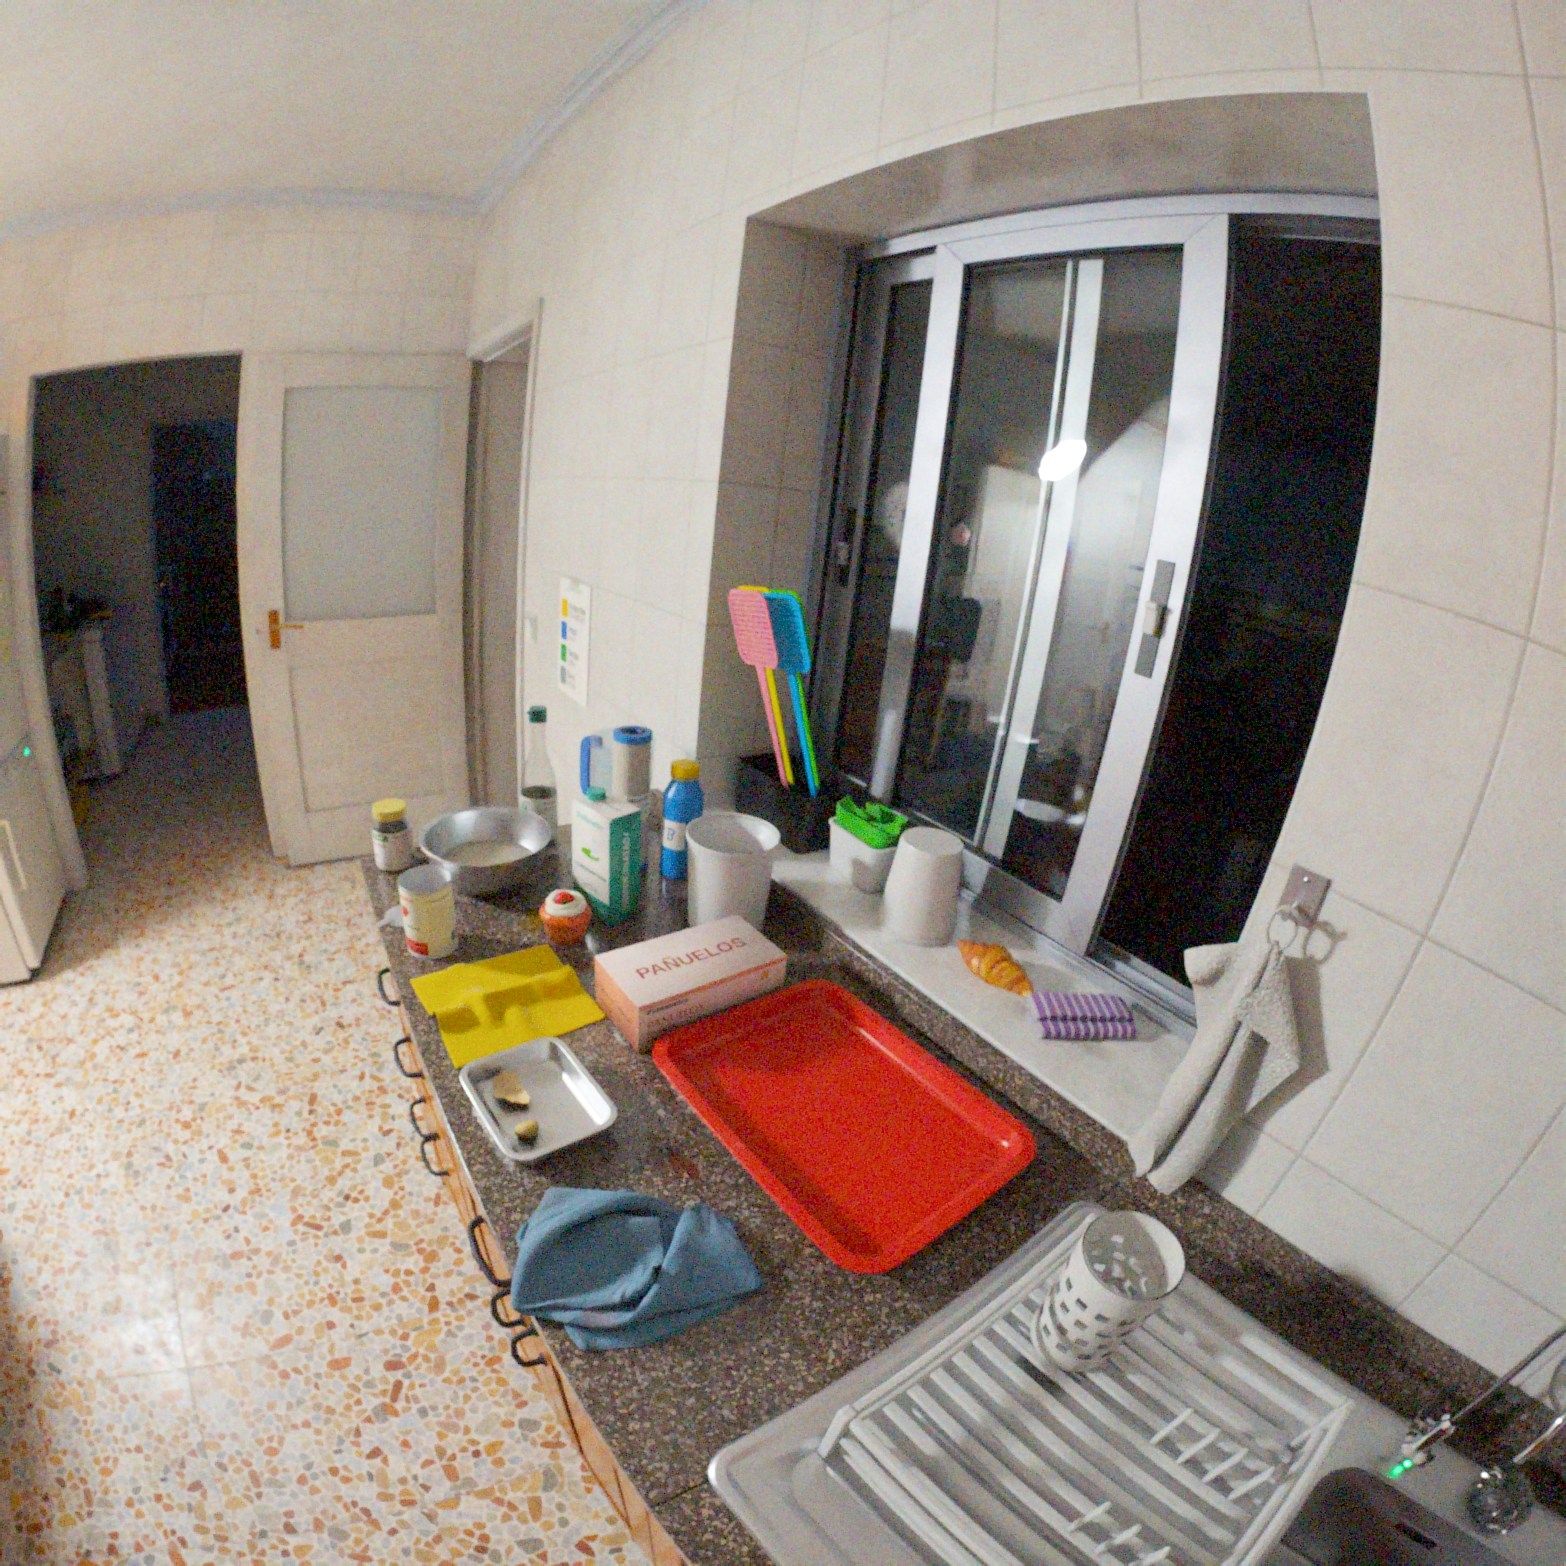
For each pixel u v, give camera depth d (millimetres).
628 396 1389
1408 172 300
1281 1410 402
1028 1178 702
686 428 1223
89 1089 1402
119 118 864
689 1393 461
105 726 3035
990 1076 834
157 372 3170
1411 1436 307
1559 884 340
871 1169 705
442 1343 1121
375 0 805
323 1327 1071
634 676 1516
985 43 571
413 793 2906
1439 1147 416
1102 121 527
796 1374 486
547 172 1672
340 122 1354
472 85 1300
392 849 1123
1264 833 3816
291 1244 1232
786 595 1091
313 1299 1125
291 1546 597
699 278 1124
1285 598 5126
